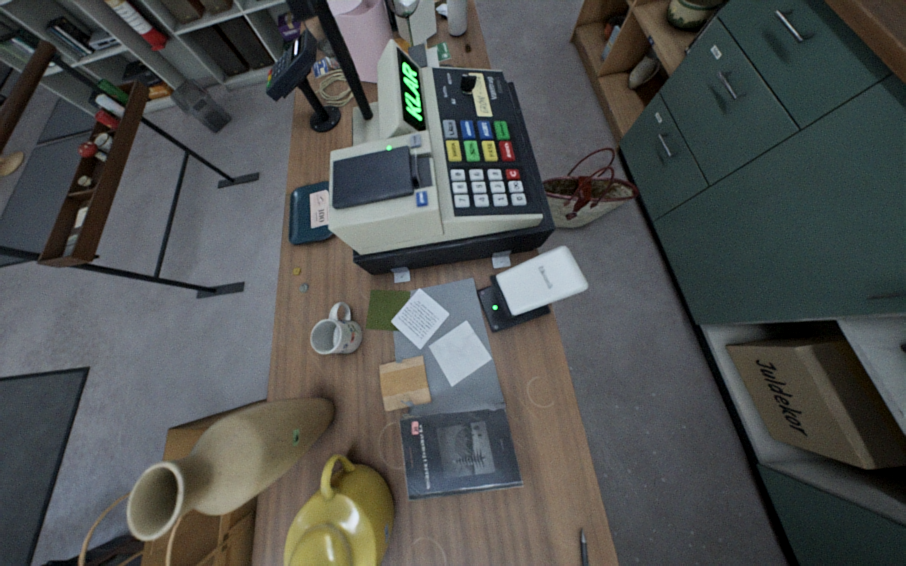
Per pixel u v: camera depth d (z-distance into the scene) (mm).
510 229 425
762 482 1004
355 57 691
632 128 1334
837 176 666
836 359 821
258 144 2097
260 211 1878
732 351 1049
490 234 437
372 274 554
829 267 703
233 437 284
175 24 1934
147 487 239
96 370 1702
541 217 396
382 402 483
